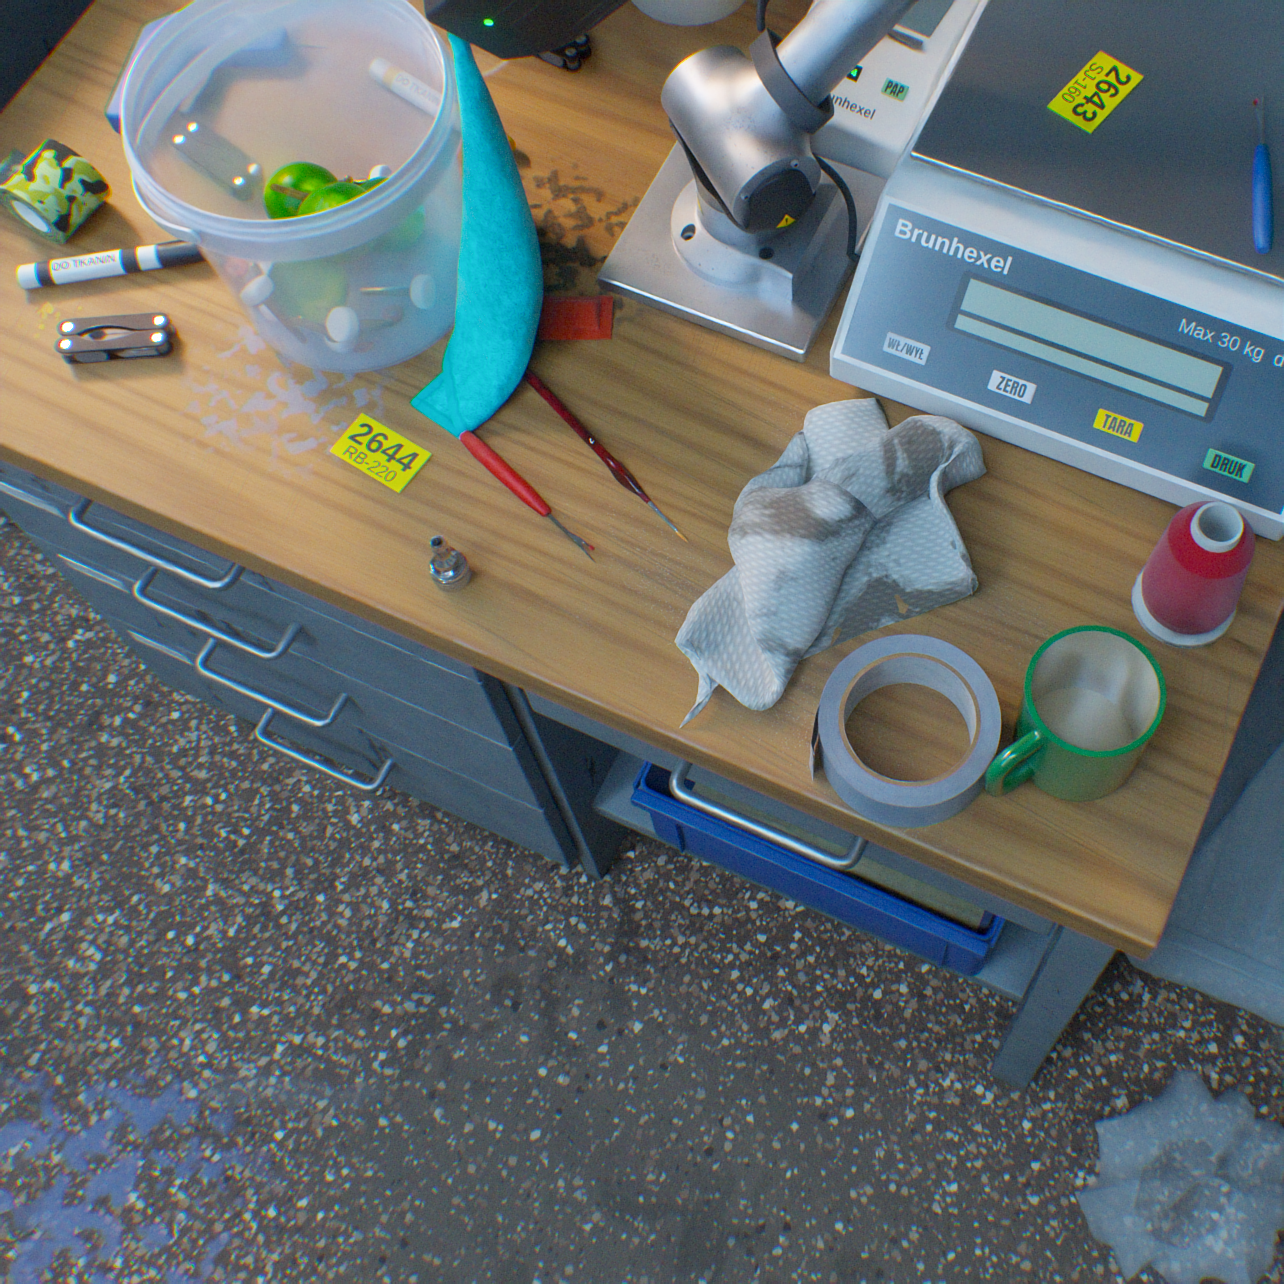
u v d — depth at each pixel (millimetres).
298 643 1450
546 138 1330
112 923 1845
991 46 1194
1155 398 1144
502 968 1825
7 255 1283
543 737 1468
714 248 1243
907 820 1077
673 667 1140
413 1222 1716
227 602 1434
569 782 1597
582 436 1206
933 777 1107
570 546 1178
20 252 1284
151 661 1789
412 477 1200
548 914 1849
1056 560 1174
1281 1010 1805
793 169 1148
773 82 1137
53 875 1868
